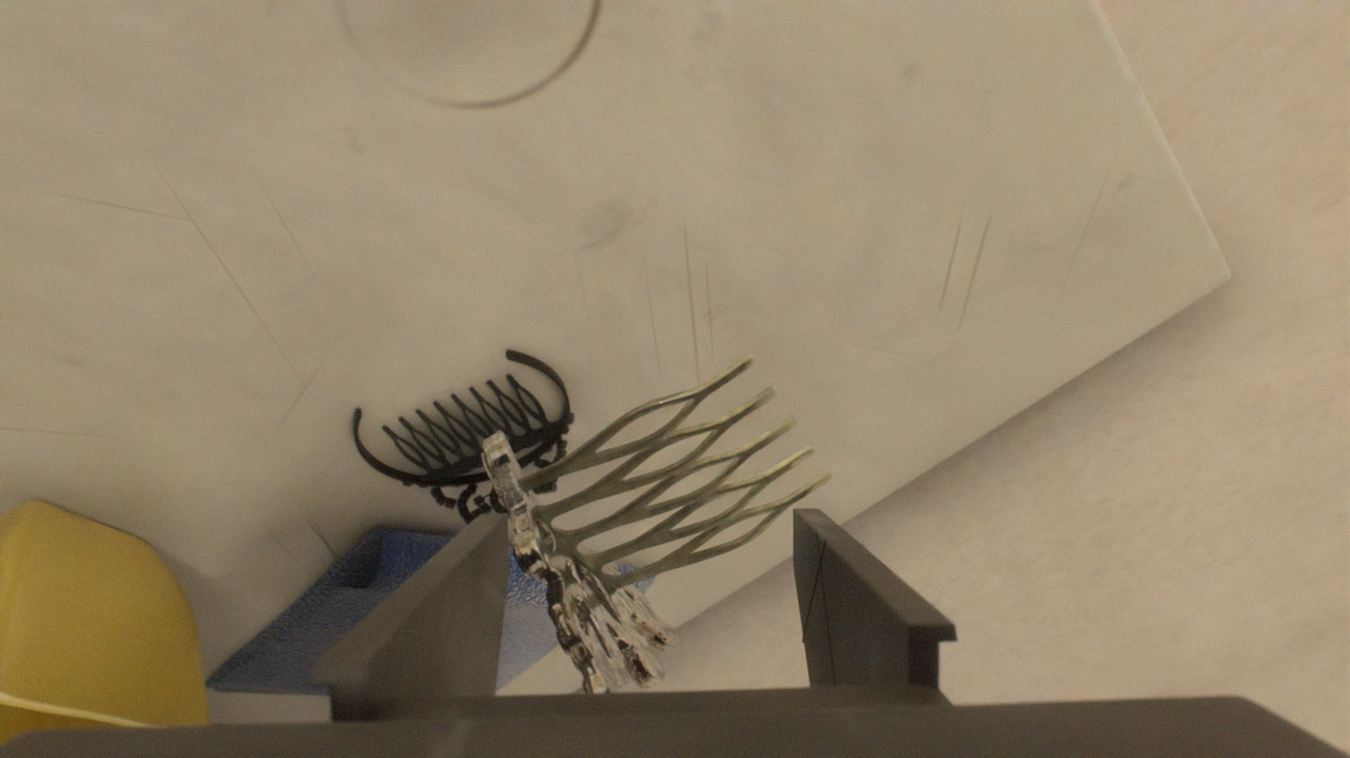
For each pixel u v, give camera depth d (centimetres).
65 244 26.5
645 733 6.8
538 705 8.4
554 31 25.8
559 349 36.6
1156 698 7.4
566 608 13.6
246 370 32.5
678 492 48.5
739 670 61.8
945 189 35.9
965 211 37.3
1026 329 45.8
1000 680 51.3
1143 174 38.7
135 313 29.2
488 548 13.9
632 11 26.0
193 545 39.7
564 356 37.1
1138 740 6.6
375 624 9.0
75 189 25.3
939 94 31.9
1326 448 45.0
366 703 7.9
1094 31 31.7
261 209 27.5
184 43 23.1
